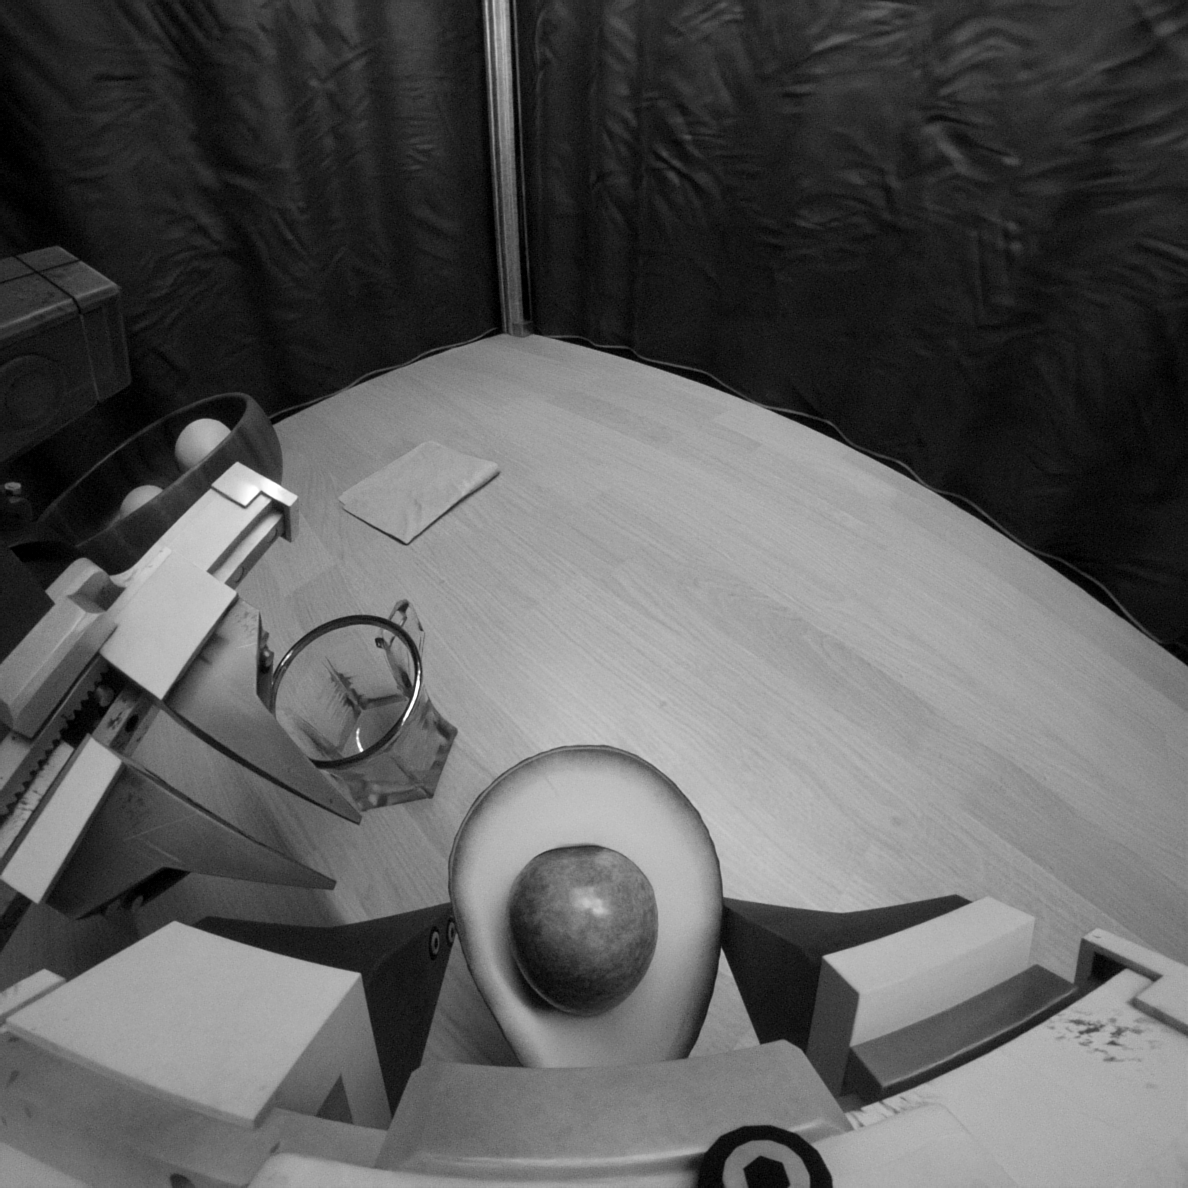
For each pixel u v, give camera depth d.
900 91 0.221
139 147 0.225
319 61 0.285
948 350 0.348
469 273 0.649
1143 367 0.200
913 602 0.314
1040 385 0.291
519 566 0.336
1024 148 0.183
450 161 0.488
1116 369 0.220
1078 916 0.141
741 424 0.502
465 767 0.232
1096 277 0.201
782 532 0.367
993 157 0.204
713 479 0.417
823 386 0.494
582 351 0.673
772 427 0.502
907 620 0.302
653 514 0.379
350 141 0.378
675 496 0.397
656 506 0.386
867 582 0.329
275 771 0.094
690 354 0.605
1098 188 0.163
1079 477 0.291
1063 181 0.173
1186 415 0.196
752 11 0.236
